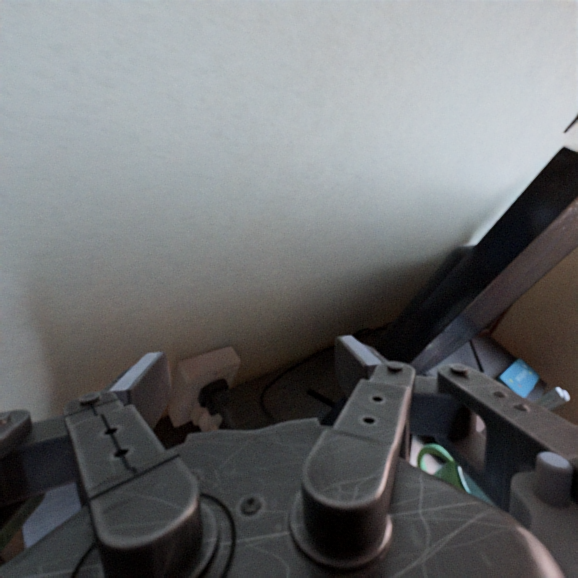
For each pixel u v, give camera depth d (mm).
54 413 297
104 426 61
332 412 379
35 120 145
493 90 360
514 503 56
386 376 90
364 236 422
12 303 199
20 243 178
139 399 96
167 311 292
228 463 57
